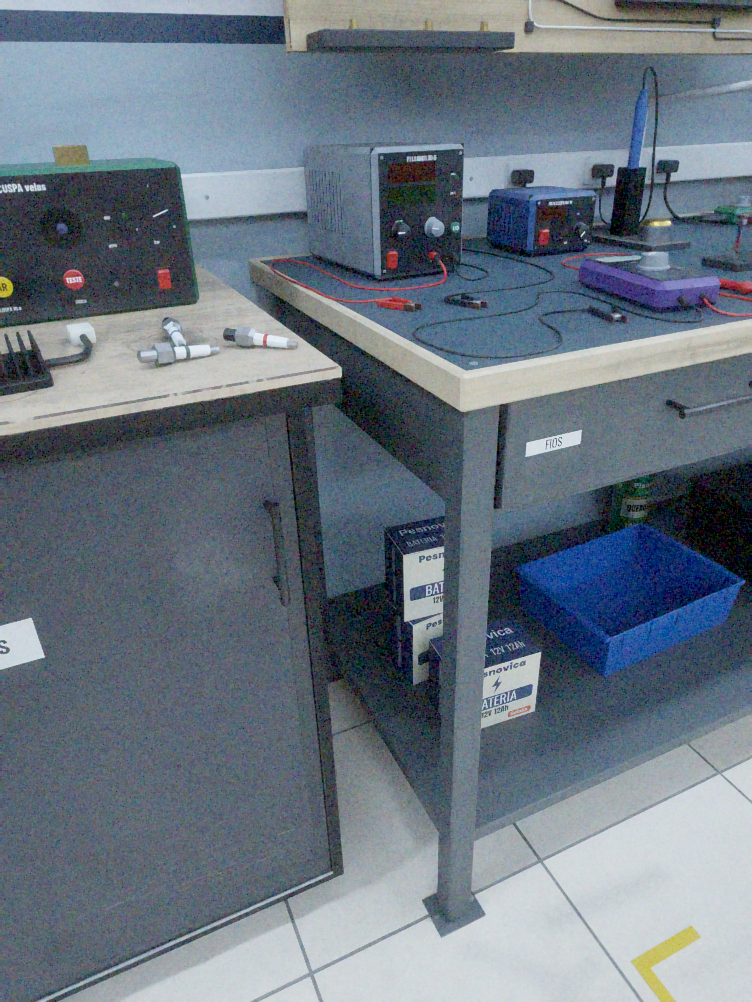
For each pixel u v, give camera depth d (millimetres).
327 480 1411
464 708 858
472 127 1222
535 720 1177
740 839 1185
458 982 1002
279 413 627
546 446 720
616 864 1152
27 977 886
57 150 789
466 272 992
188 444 670
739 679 1247
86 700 745
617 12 983
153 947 961
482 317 764
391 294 881
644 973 1005
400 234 907
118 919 910
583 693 1228
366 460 1430
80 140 991
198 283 982
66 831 811
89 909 880
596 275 848
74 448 563
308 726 902
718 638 1345
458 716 860
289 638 826
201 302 875
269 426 696
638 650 1273
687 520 1736
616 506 1652
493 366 616
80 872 847
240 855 956
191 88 1021
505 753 1117
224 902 985
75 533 661
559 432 721
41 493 631
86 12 933
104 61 964
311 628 828
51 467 625
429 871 1151
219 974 1021
